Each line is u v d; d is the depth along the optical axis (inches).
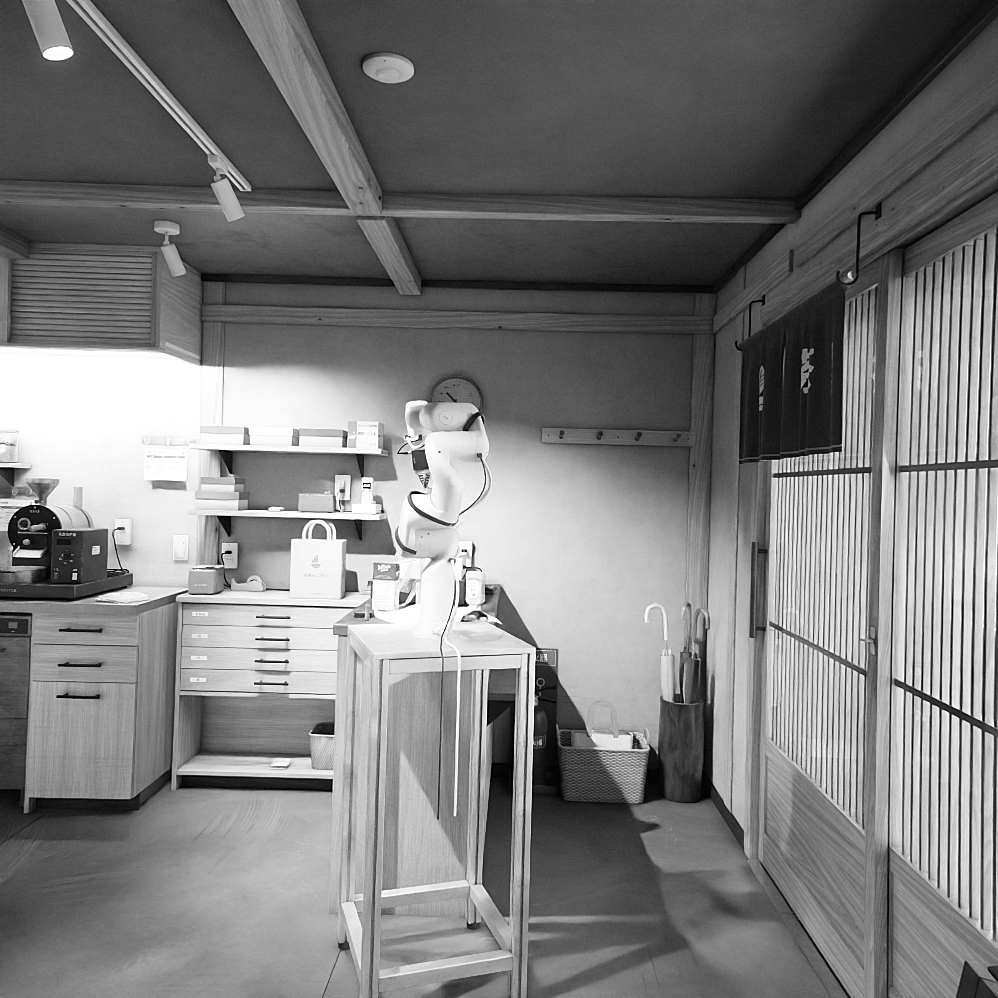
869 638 87.98
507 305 157.32
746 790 127.37
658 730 156.58
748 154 96.33
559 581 157.02
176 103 86.91
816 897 102.85
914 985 81.44
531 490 157.16
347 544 157.87
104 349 141.54
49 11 62.78
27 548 144.14
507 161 99.91
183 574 158.51
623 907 109.87
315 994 89.79
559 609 157.01
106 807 138.14
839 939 94.75
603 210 110.87
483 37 73.14
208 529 158.15
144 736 139.29
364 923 83.07
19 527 144.31
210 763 150.99
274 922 103.99
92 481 158.90
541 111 86.73
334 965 95.33
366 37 73.75
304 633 146.54
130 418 158.77
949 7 67.75
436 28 71.97
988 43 67.66
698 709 147.61
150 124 93.18
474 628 99.32
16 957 96.11
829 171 98.41
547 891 113.50
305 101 79.69
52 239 139.18
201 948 98.11
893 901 85.83
